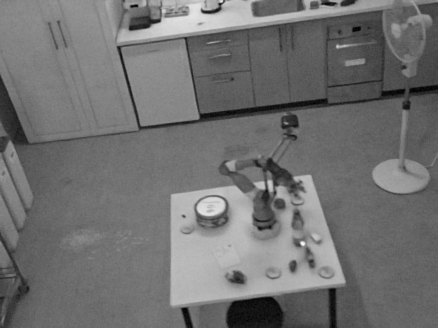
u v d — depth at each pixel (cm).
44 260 402.5
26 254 410.4
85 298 368.3
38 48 470.6
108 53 472.8
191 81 489.0
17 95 497.4
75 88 492.6
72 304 365.8
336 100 500.2
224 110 506.6
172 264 279.7
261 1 489.2
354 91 494.5
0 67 480.8
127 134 519.0
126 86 490.9
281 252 275.1
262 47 469.0
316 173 434.0
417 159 429.2
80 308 362.2
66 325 352.9
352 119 484.0
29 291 380.7
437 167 418.5
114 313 354.7
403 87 490.6
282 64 478.3
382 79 488.3
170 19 485.7
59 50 470.7
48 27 458.4
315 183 424.8
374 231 377.0
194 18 479.6
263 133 487.4
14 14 452.8
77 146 515.5
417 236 367.8
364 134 464.4
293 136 294.8
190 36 463.6
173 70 482.6
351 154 446.1
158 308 352.6
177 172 461.5
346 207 399.2
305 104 511.2
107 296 366.8
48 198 459.8
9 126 538.2
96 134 521.9
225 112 517.2
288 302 341.4
